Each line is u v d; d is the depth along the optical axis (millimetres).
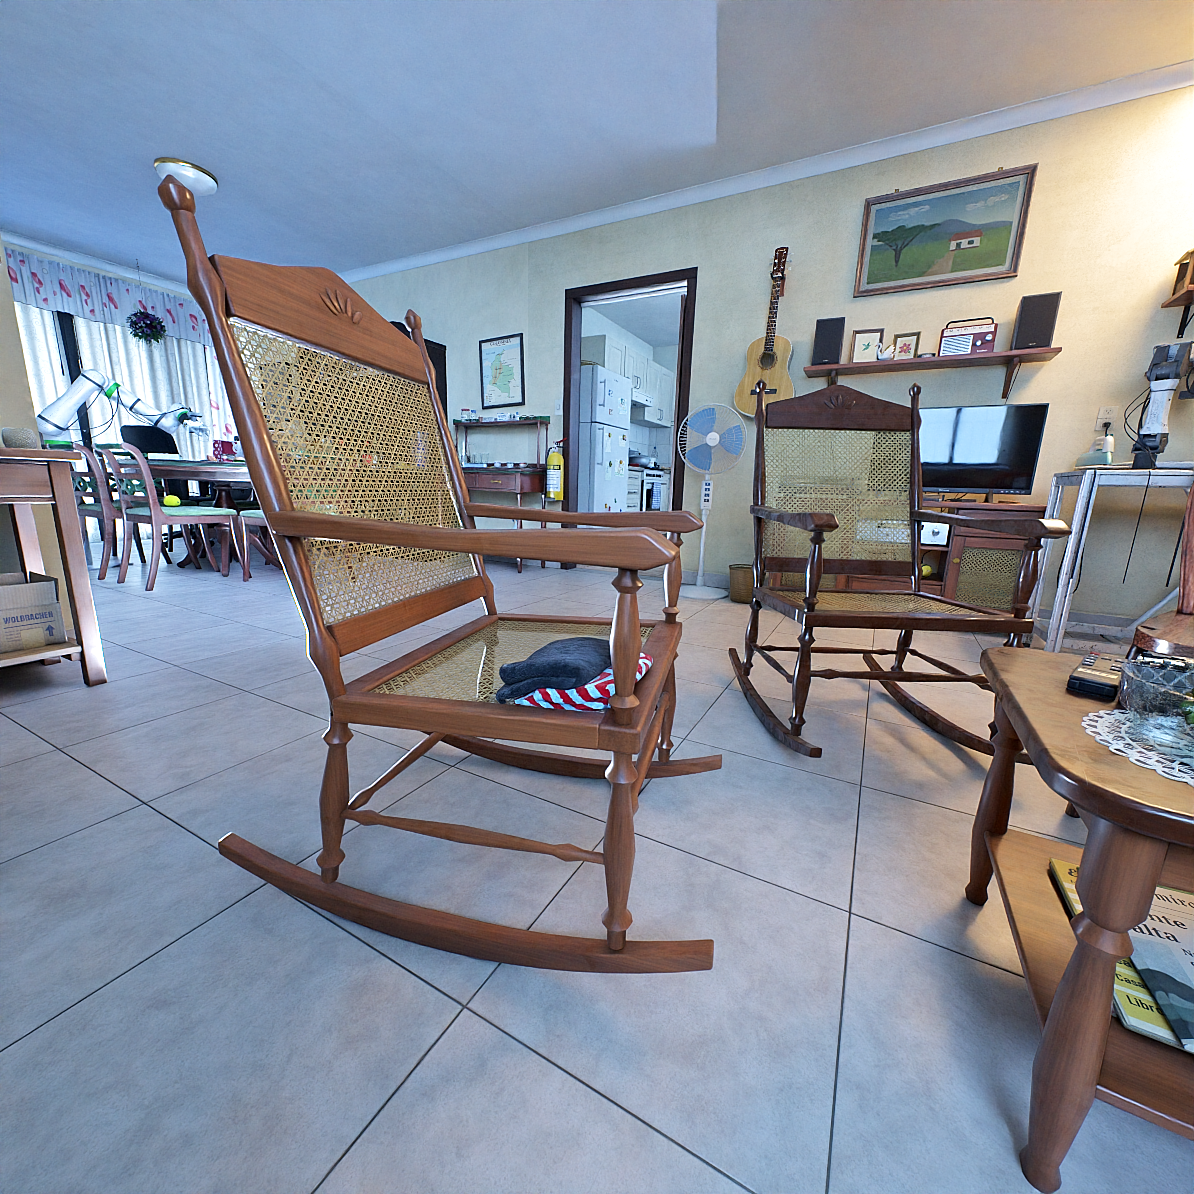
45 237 4382
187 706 1584
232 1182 527
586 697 687
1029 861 806
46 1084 606
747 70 2397
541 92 2567
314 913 848
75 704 1577
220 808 1106
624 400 5067
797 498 1718
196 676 1819
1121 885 456
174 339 5359
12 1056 634
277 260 4667
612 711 679
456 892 899
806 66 2366
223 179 3419
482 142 2955
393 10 2151
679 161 3070
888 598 1677
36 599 1630
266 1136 563
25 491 1526
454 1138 565
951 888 945
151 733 1415
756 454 1721
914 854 1031
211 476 3227
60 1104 588
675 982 749
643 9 2109
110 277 4766
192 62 2462
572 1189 528
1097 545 2740
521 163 3136
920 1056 662
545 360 4098
